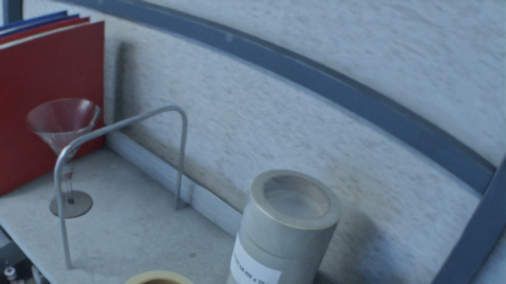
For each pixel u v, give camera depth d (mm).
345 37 442
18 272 1251
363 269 608
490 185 362
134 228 693
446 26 343
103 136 827
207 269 652
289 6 469
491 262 443
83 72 688
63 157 487
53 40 596
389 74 429
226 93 628
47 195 728
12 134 656
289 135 587
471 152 380
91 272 623
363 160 520
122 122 522
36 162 735
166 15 566
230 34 511
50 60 619
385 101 422
